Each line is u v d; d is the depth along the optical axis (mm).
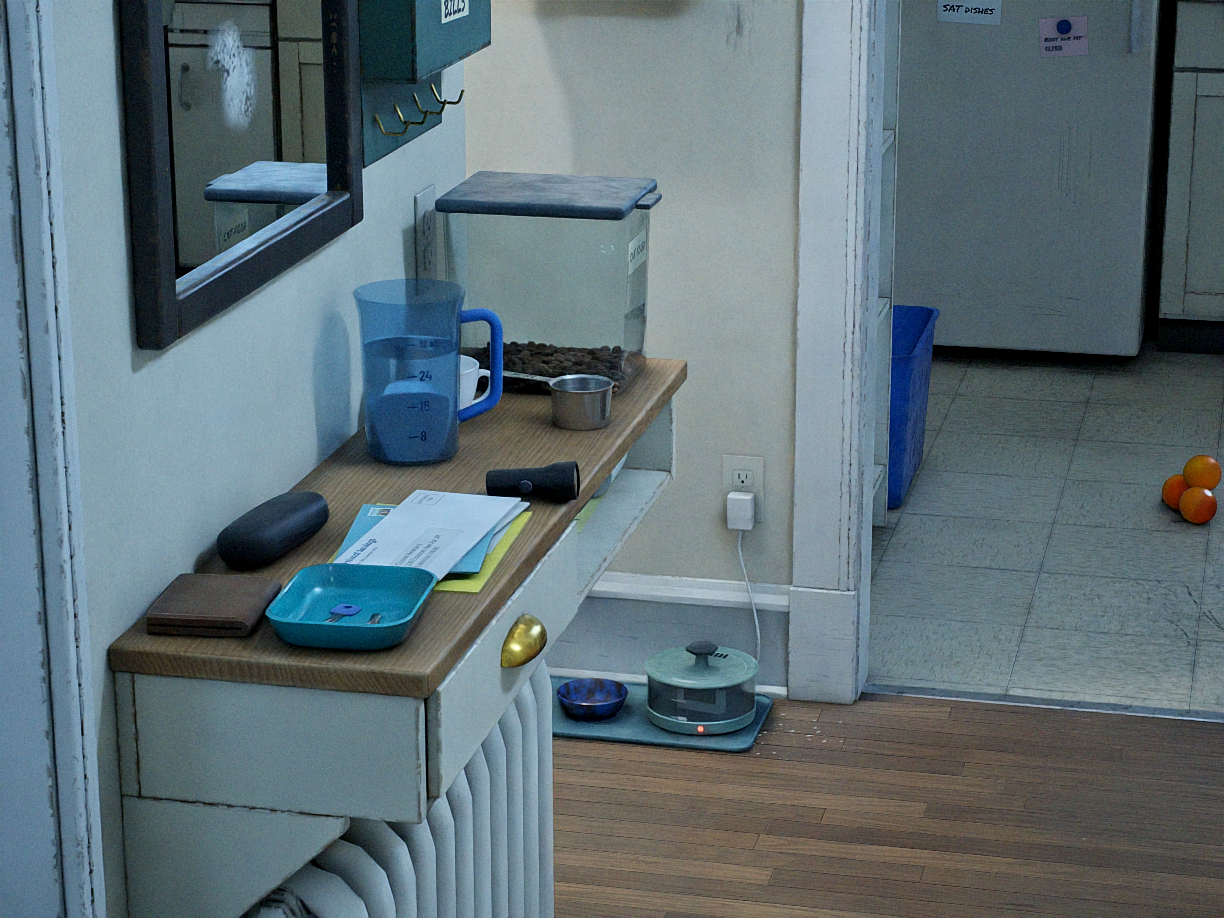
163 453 2427
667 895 3993
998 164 6647
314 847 2352
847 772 4414
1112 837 4179
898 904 3964
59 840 2266
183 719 2346
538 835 3076
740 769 4426
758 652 4696
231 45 2485
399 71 2865
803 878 4045
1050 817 4248
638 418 2986
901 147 6690
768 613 4684
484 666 2438
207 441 2527
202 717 2342
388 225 3005
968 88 6613
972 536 5536
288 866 2363
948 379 6665
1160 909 3947
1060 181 6625
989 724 4603
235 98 2503
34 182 2103
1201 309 6777
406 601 2421
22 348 2138
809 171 4444
